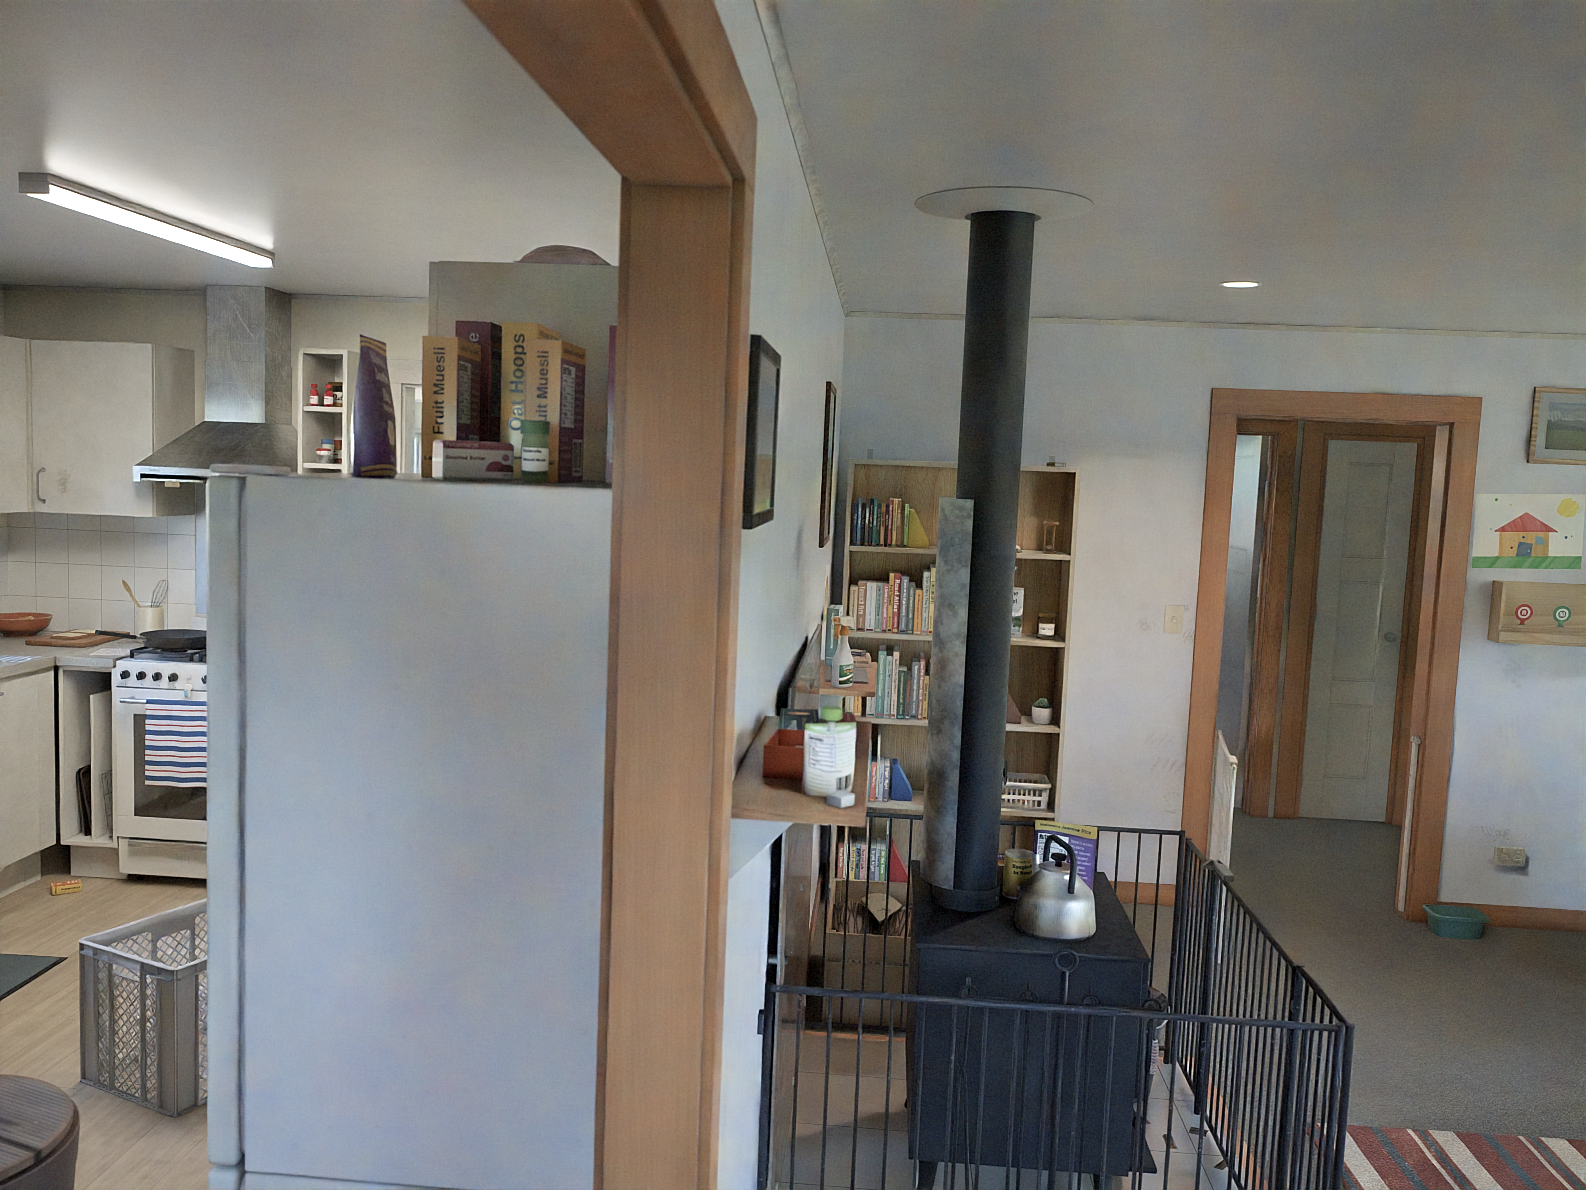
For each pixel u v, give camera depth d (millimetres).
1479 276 3893
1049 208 3047
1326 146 2476
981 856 3212
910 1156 3046
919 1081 2630
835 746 1877
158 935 3813
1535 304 4419
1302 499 6859
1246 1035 4247
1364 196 2887
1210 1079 3915
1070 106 2277
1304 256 3674
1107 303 4832
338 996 2045
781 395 2502
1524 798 5363
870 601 5250
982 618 3152
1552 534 5258
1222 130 2393
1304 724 6981
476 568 1965
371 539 1974
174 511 5534
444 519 1962
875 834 5568
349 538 1976
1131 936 3086
